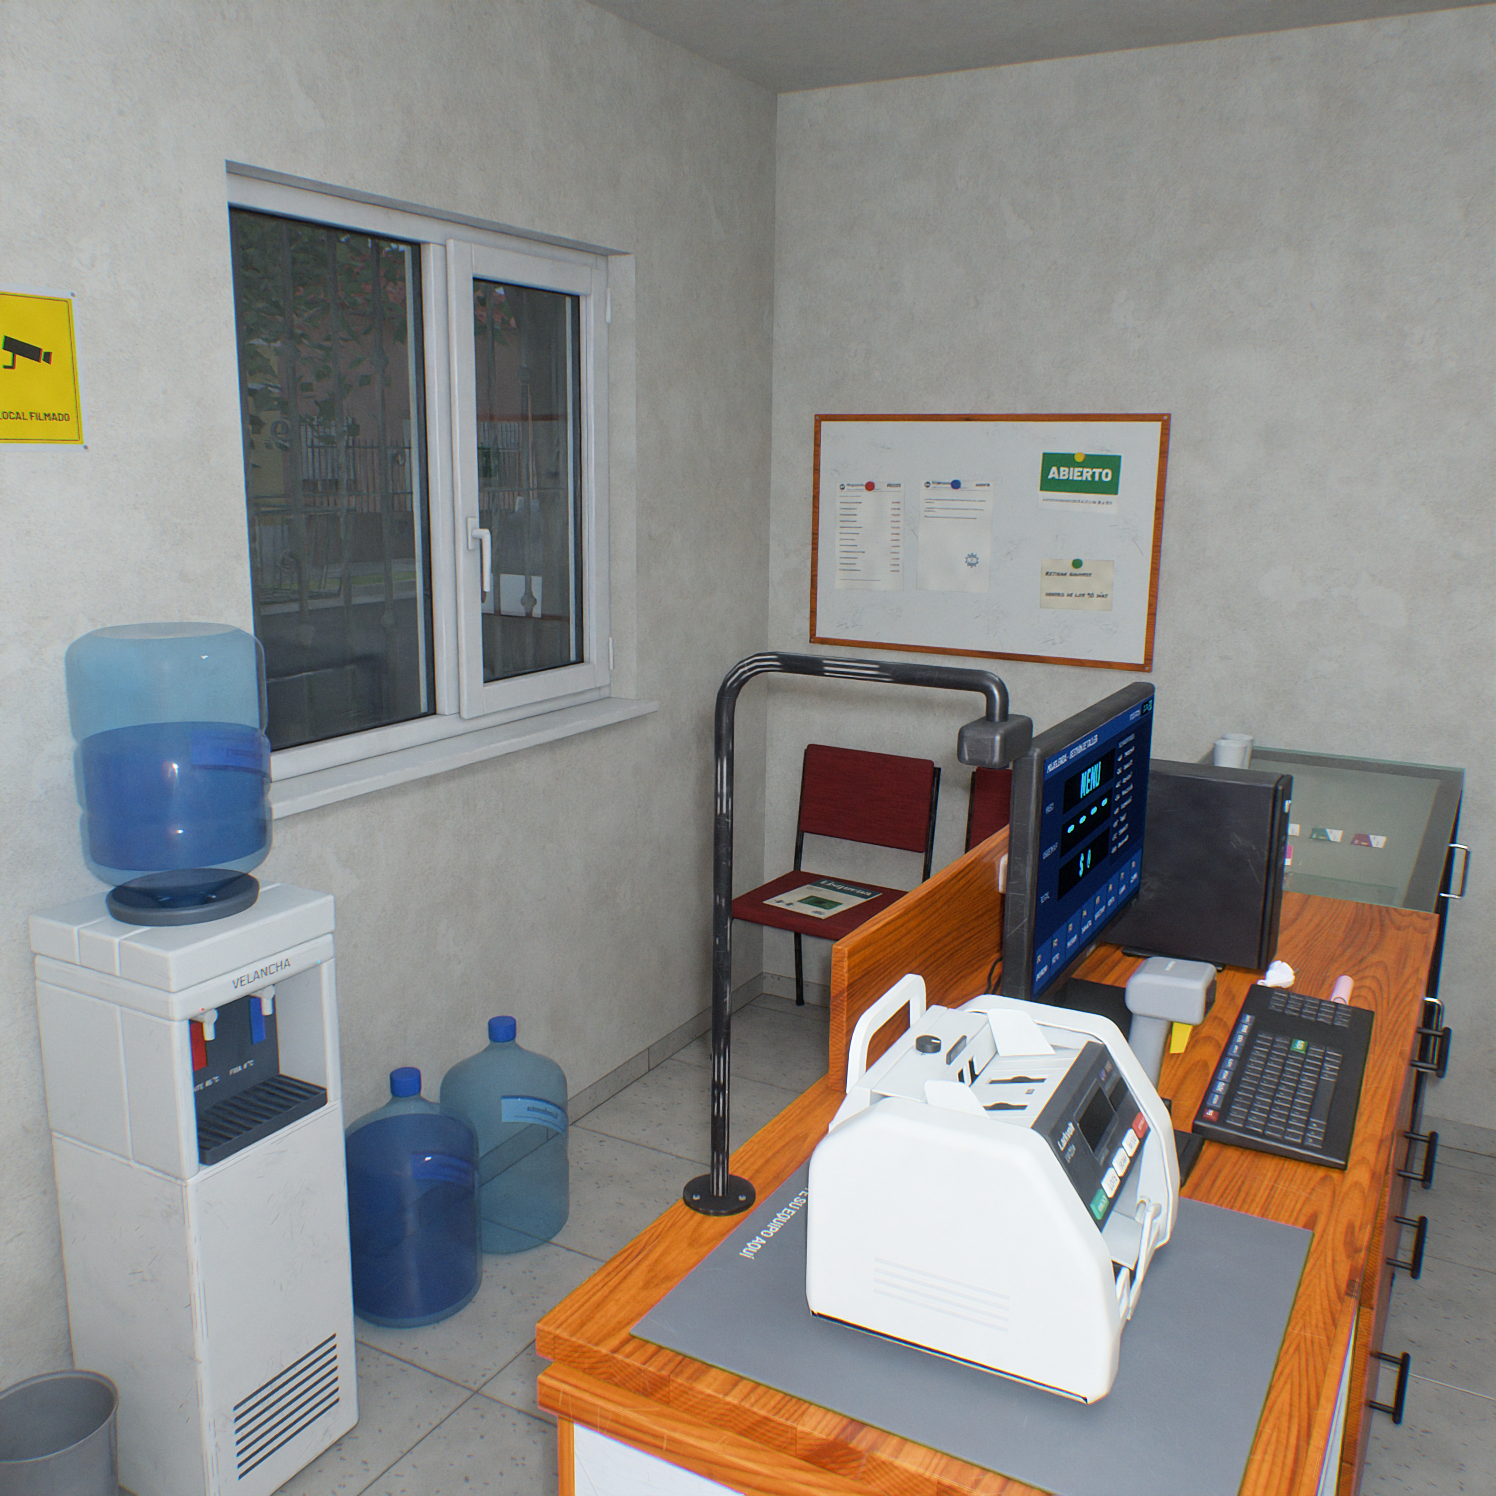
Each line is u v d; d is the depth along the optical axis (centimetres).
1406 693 326.8
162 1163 200.1
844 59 343.3
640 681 350.7
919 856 396.4
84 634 212.8
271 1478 219.1
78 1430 212.9
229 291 229.0
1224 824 189.0
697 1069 377.1
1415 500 318.9
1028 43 328.0
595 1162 327.2
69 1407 212.3
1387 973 192.1
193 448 226.3
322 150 242.7
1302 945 202.7
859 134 368.2
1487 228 302.8
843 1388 104.8
